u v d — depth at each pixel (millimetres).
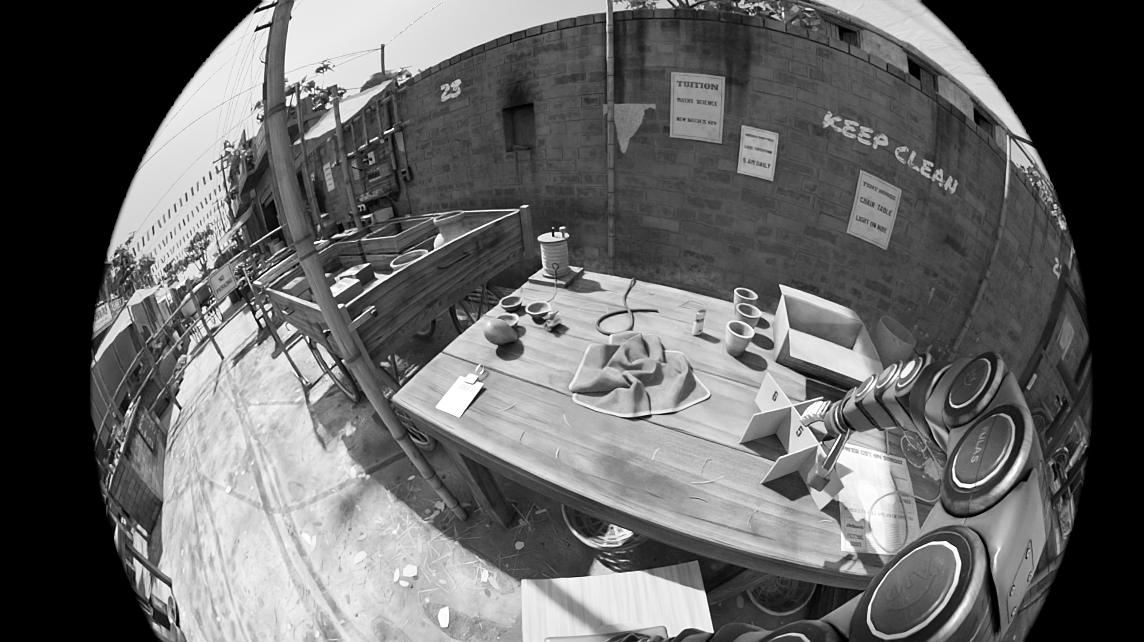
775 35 659
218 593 524
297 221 353
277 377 1989
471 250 1125
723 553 475
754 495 483
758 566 461
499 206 2147
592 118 1453
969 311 907
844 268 1373
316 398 1776
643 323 869
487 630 884
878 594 51
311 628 696
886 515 399
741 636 102
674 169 1505
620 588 546
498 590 1006
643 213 1777
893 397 171
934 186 695
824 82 732
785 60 754
